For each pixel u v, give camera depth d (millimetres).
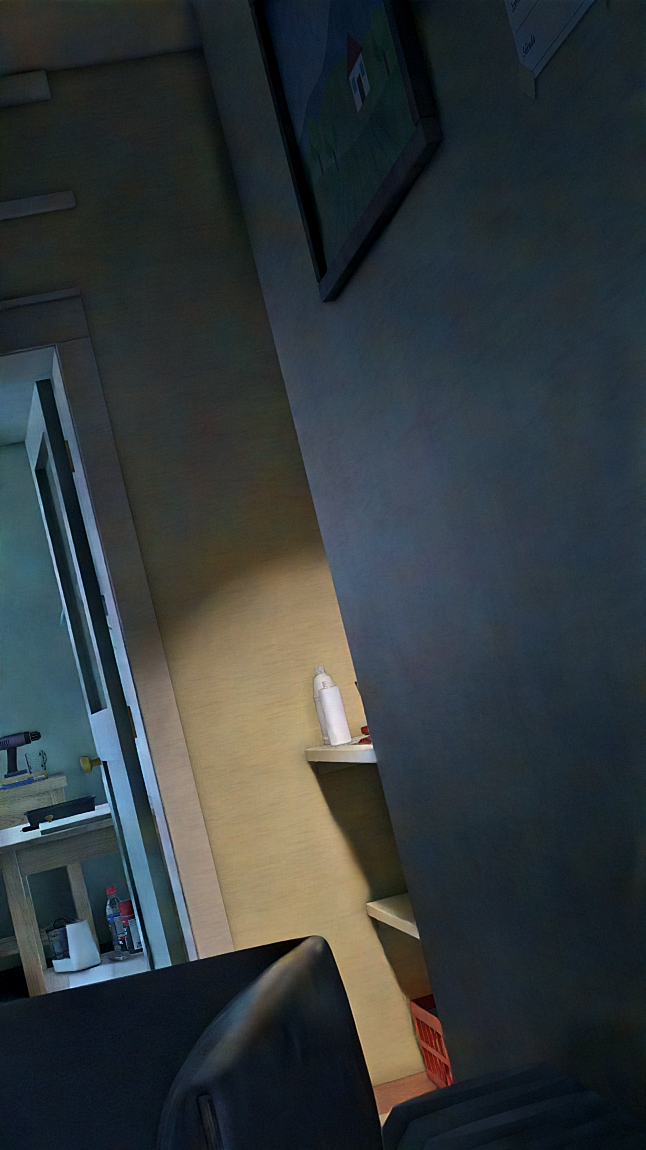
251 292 4322
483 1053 1926
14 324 4183
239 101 2061
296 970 1845
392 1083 4140
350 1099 1898
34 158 4255
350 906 4198
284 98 1801
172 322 4275
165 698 4151
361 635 2064
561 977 1546
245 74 1994
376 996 4185
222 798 4168
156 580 4196
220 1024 1699
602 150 1046
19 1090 1971
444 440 1526
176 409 4253
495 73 1196
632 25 967
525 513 1349
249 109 2015
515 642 1453
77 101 4292
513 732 1520
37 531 7630
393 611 1871
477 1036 1937
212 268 4310
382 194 1487
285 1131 1566
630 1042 1391
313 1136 1671
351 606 2084
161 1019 1992
